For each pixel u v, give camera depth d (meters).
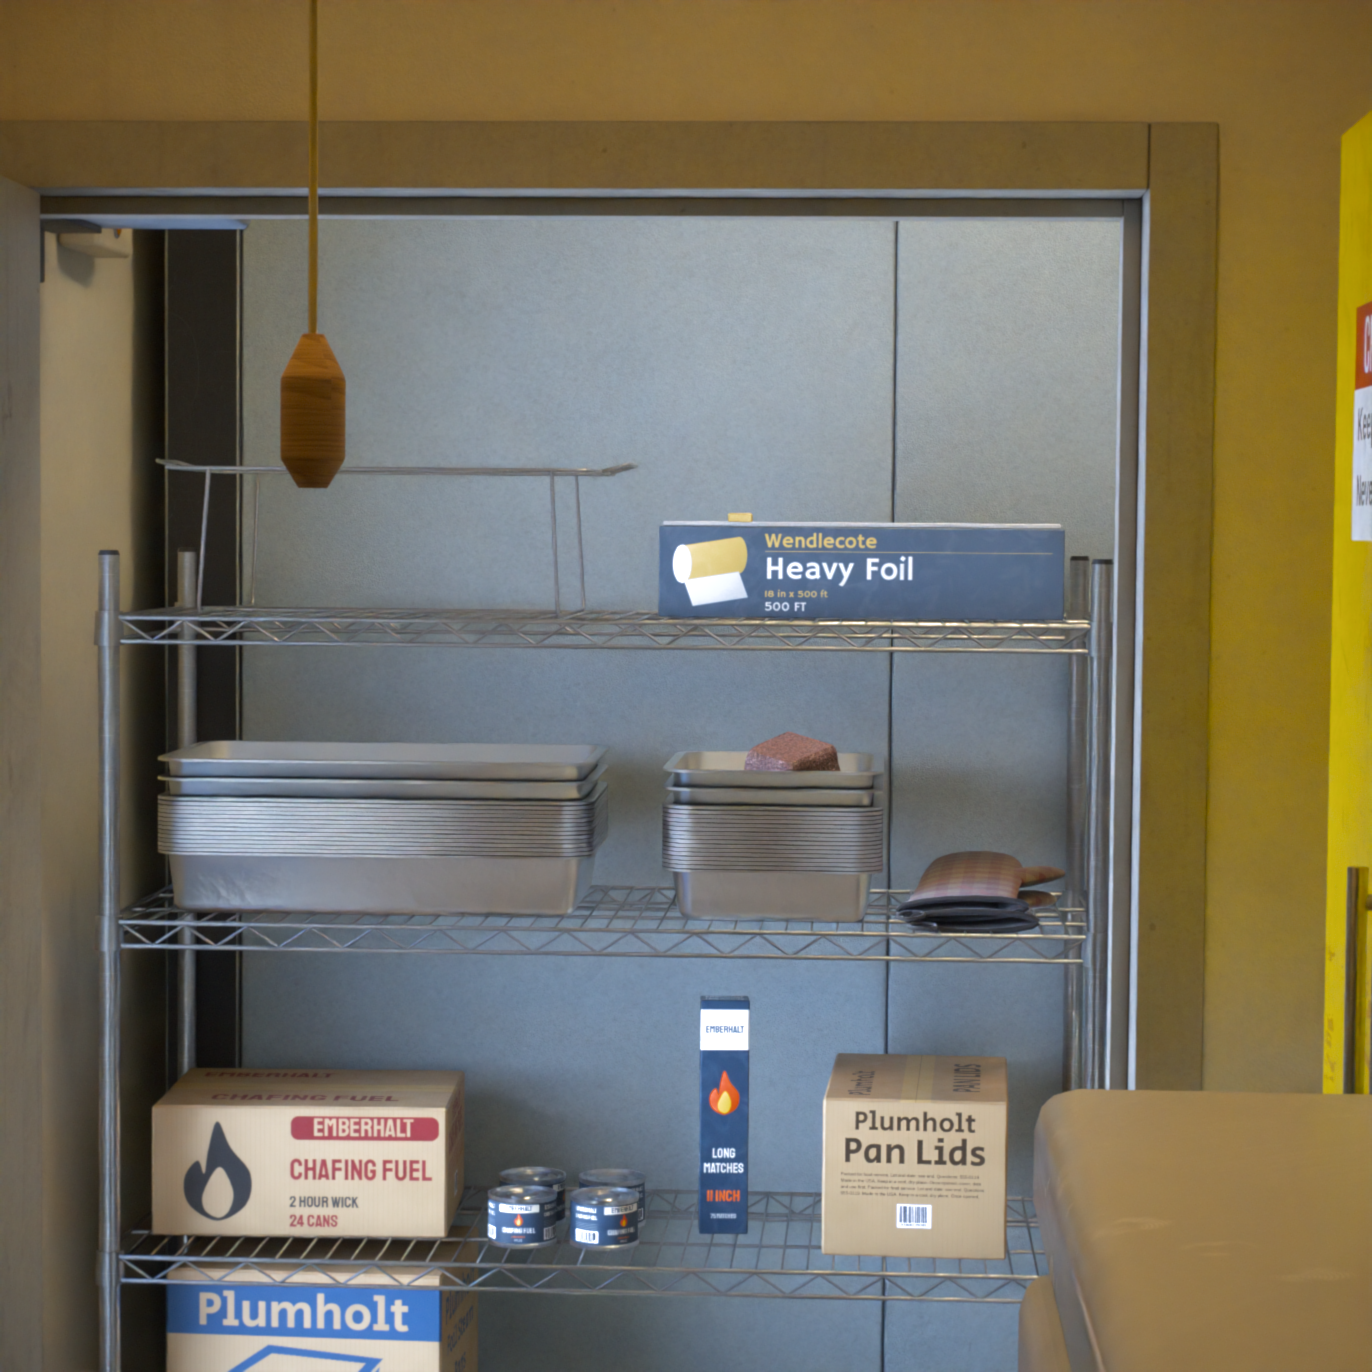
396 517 4.165
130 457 4.201
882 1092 3.818
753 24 2.319
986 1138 3.762
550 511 4.152
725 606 3.834
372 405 4.159
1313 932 2.330
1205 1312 0.319
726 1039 3.883
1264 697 2.323
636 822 4.167
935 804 4.142
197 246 4.162
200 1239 4.233
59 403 3.836
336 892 3.797
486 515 4.158
